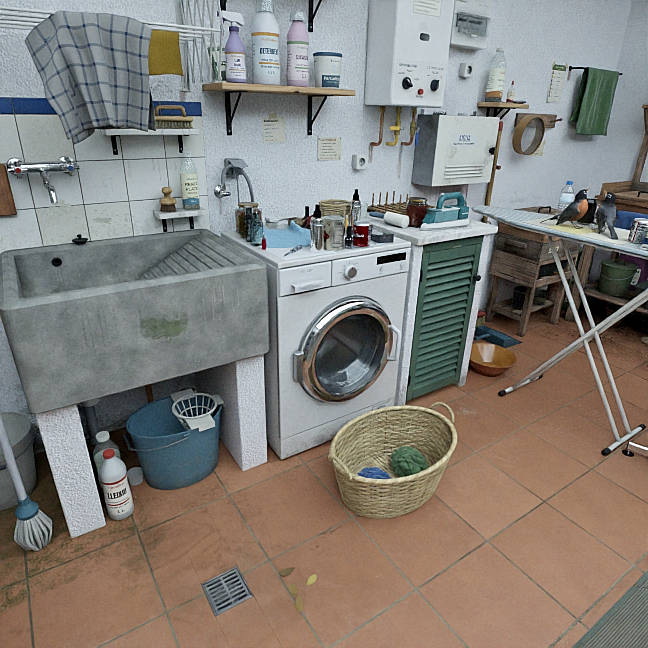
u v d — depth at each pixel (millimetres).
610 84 3022
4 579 1388
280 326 1646
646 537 1593
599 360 2780
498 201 2955
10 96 1450
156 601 1344
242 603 1347
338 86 1893
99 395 1355
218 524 1607
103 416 2008
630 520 1661
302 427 1890
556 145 3083
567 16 2703
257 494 1739
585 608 1354
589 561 1502
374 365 1952
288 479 1815
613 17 2940
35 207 1587
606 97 3052
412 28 1932
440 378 2344
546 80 2799
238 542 1541
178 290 1374
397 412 1916
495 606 1357
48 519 1500
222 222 1992
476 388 2459
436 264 2028
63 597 1344
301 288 1600
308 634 1271
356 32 2016
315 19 1896
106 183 1683
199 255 1742
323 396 1826
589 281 3624
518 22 2510
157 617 1302
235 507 1680
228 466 1872
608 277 3059
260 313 1563
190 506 1676
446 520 1648
